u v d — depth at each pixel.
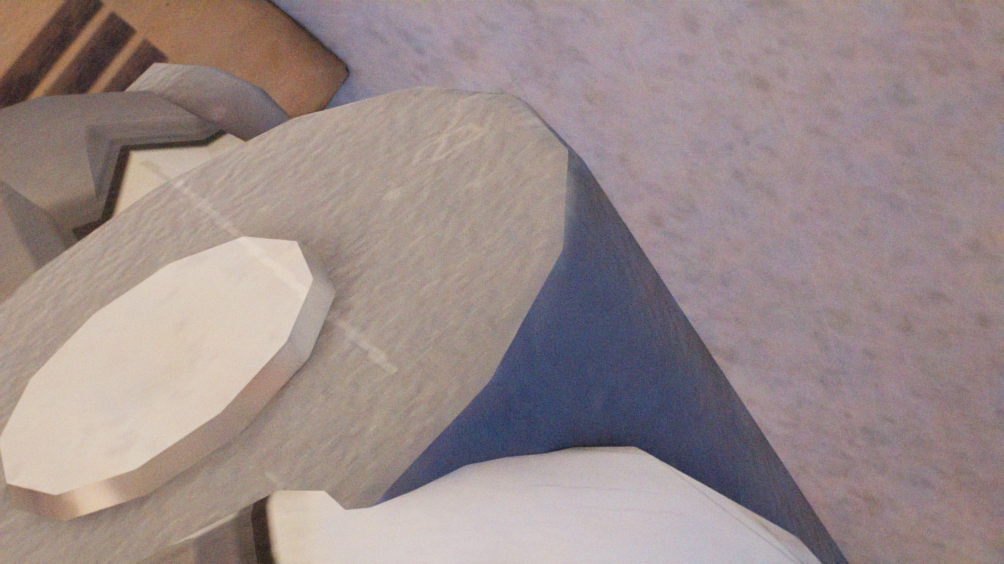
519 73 0.566
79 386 0.062
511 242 0.057
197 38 0.576
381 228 0.061
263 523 0.053
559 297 0.056
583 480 0.053
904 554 0.628
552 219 0.057
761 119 0.540
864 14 0.504
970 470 0.592
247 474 0.056
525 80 0.567
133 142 0.078
